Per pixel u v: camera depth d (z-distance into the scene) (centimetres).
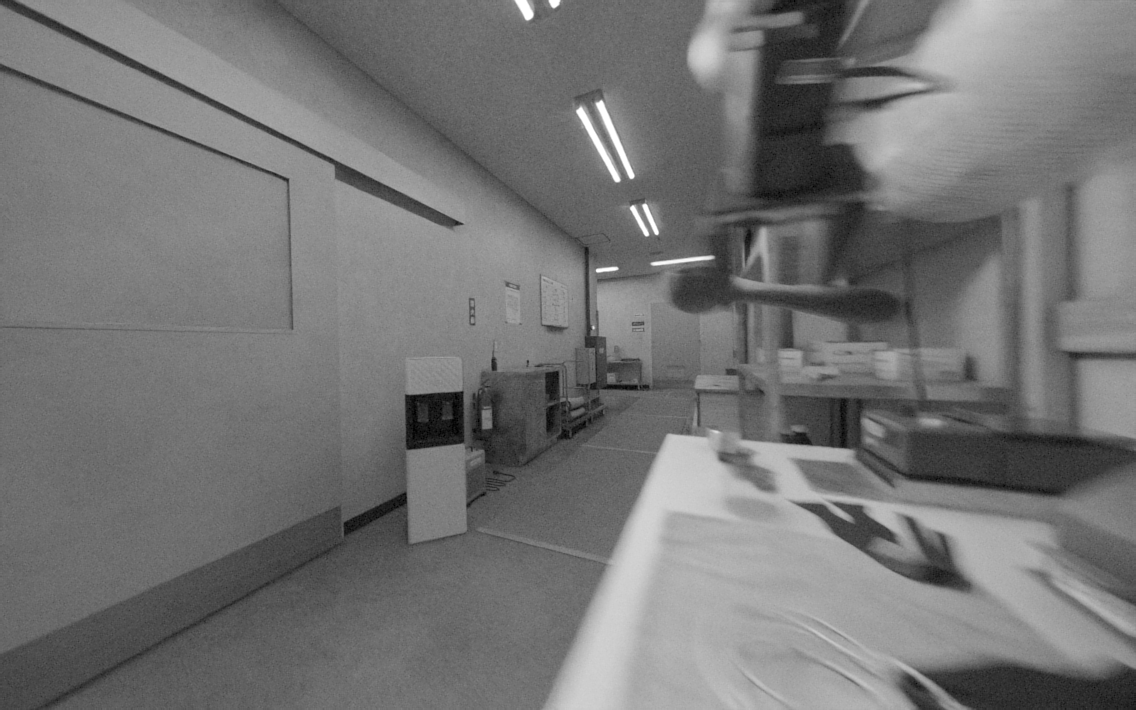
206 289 138.2
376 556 173.4
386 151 223.9
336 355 184.6
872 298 23.9
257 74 159.5
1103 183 53.2
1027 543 37.8
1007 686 22.0
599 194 387.8
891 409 115.7
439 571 160.6
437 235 265.5
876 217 73.7
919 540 38.2
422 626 128.9
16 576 98.3
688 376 791.9
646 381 832.7
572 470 287.2
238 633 127.5
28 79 102.4
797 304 28.5
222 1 148.2
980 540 38.6
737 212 26.1
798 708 21.0
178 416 129.0
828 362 107.0
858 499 49.2
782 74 20.4
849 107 21.4
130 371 118.4
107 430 113.7
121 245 118.2
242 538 146.0
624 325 853.4
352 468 198.6
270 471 155.8
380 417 216.2
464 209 281.0
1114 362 52.2
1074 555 28.2
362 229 207.2
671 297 38.5
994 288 73.6
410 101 236.5
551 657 114.8
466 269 297.1
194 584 132.1
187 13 138.0
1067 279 57.4
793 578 32.9
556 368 353.6
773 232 81.4
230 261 145.3
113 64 116.2
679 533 41.2
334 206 185.0
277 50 167.2
